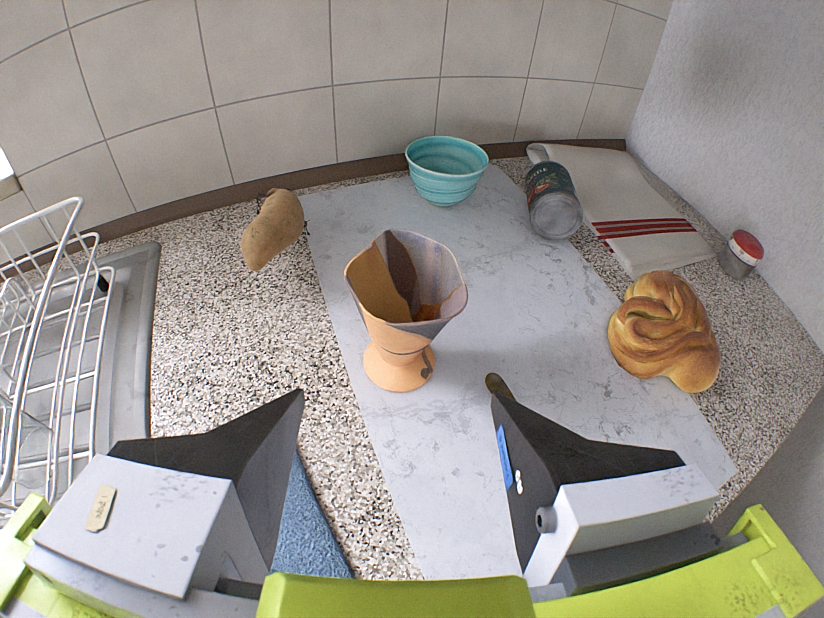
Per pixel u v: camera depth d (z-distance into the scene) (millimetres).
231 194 477
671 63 515
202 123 392
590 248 471
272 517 88
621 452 82
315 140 477
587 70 529
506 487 105
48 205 352
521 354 356
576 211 425
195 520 55
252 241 333
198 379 316
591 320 388
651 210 541
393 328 234
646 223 513
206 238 437
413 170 443
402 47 418
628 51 516
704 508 62
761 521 60
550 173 454
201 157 424
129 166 383
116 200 405
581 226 500
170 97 349
